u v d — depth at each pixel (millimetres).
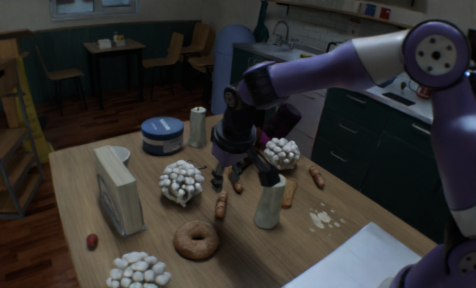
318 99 2102
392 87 1921
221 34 2889
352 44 258
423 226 1595
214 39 3988
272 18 2992
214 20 3870
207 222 578
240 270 481
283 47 2790
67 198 581
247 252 519
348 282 448
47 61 3053
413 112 1491
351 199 688
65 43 3095
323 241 557
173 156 783
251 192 680
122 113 3144
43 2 2700
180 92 3908
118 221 539
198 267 477
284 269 490
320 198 682
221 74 3046
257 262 500
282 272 483
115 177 471
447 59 201
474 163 214
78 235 497
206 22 4044
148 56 3905
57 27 2949
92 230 515
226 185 694
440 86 216
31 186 1782
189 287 438
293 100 2313
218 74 3073
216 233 531
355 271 470
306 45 2722
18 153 1797
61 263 1366
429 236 1568
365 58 248
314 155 2250
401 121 1587
